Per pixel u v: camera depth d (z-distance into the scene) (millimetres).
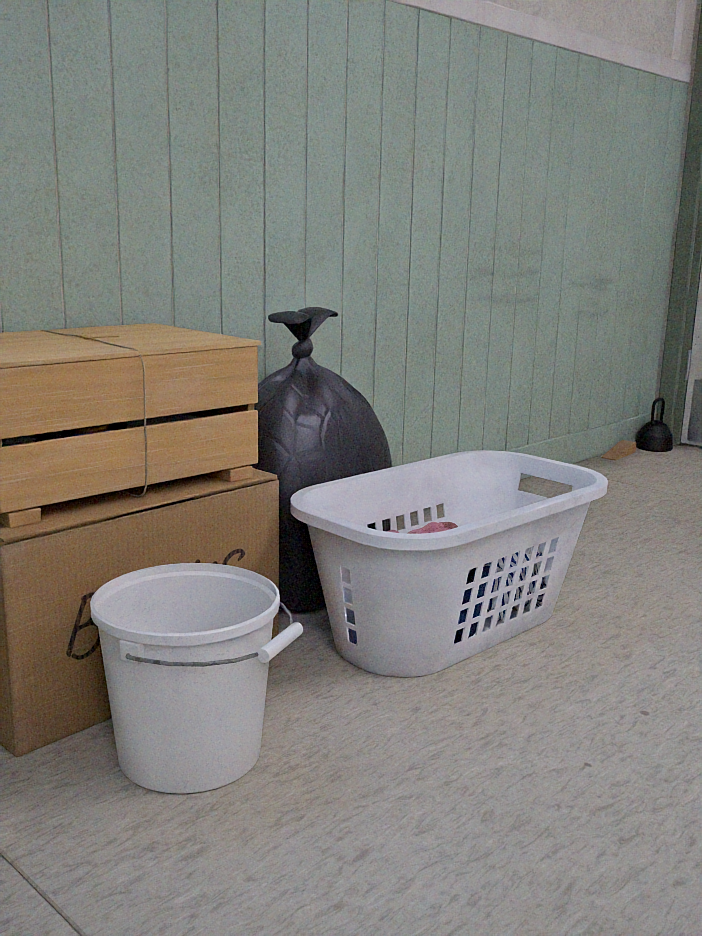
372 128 1798
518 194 2180
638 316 2718
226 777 1072
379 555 1257
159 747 1039
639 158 2546
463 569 1309
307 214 1722
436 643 1334
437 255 2012
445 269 2041
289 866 946
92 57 1363
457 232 2046
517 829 1014
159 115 1461
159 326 1435
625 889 925
